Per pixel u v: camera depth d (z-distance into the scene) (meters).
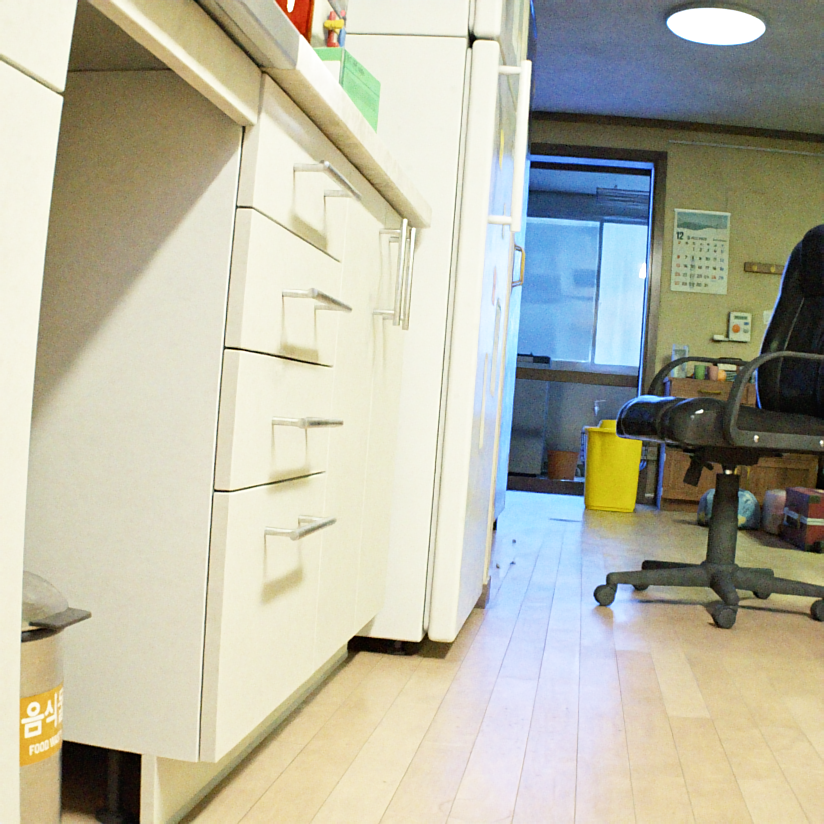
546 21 5.307
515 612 2.856
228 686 1.206
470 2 2.247
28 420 0.718
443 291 2.229
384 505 2.122
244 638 1.258
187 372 1.178
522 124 2.243
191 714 1.175
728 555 3.068
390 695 1.941
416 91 2.238
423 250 2.234
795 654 2.487
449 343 2.238
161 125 1.184
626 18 5.140
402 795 1.425
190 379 1.177
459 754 1.624
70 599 1.195
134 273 1.187
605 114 6.936
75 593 1.194
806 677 2.247
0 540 0.689
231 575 1.194
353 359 1.740
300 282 1.388
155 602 1.181
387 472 2.127
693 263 6.915
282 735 1.649
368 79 1.857
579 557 4.071
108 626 1.189
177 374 1.179
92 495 1.192
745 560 4.281
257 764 1.501
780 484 6.391
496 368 2.708
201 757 1.175
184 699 1.177
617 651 2.442
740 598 3.304
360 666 2.142
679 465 6.474
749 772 1.587
